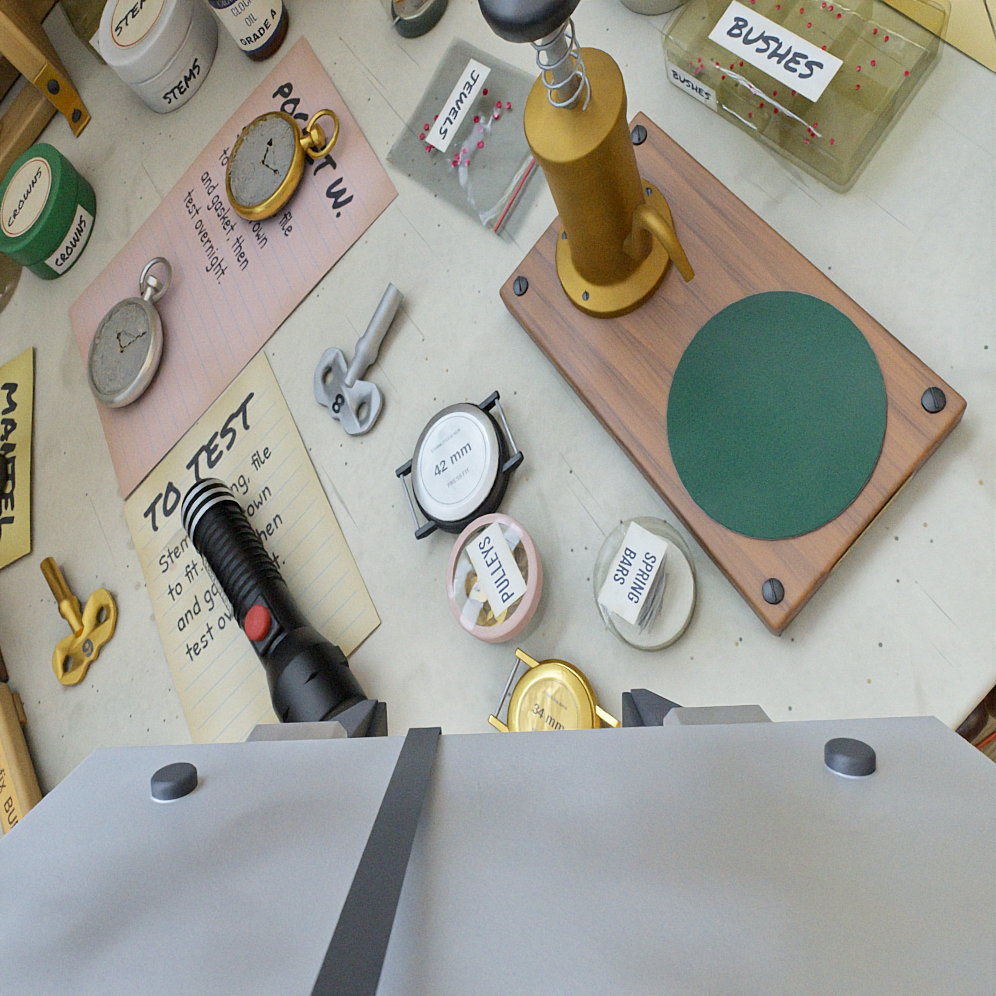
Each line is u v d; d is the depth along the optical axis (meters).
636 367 0.289
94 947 0.074
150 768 0.108
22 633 0.404
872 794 0.091
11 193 0.458
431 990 0.066
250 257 0.403
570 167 0.242
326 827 0.091
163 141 0.457
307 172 0.401
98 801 0.100
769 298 0.274
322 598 0.334
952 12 0.280
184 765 0.104
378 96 0.395
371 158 0.385
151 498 0.389
